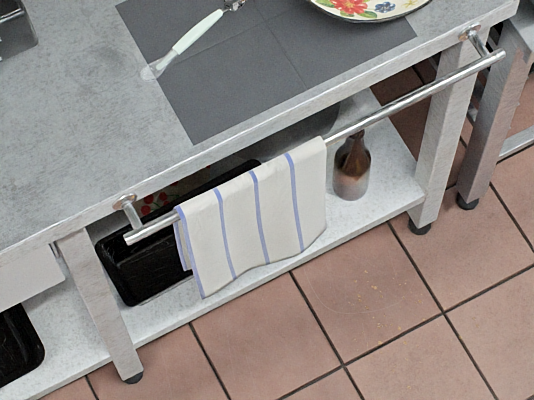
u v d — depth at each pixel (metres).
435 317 2.296
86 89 1.535
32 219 1.474
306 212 1.669
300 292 2.319
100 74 1.542
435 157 2.019
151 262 2.130
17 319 2.067
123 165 1.497
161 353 2.279
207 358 2.278
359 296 2.308
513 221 2.360
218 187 1.500
